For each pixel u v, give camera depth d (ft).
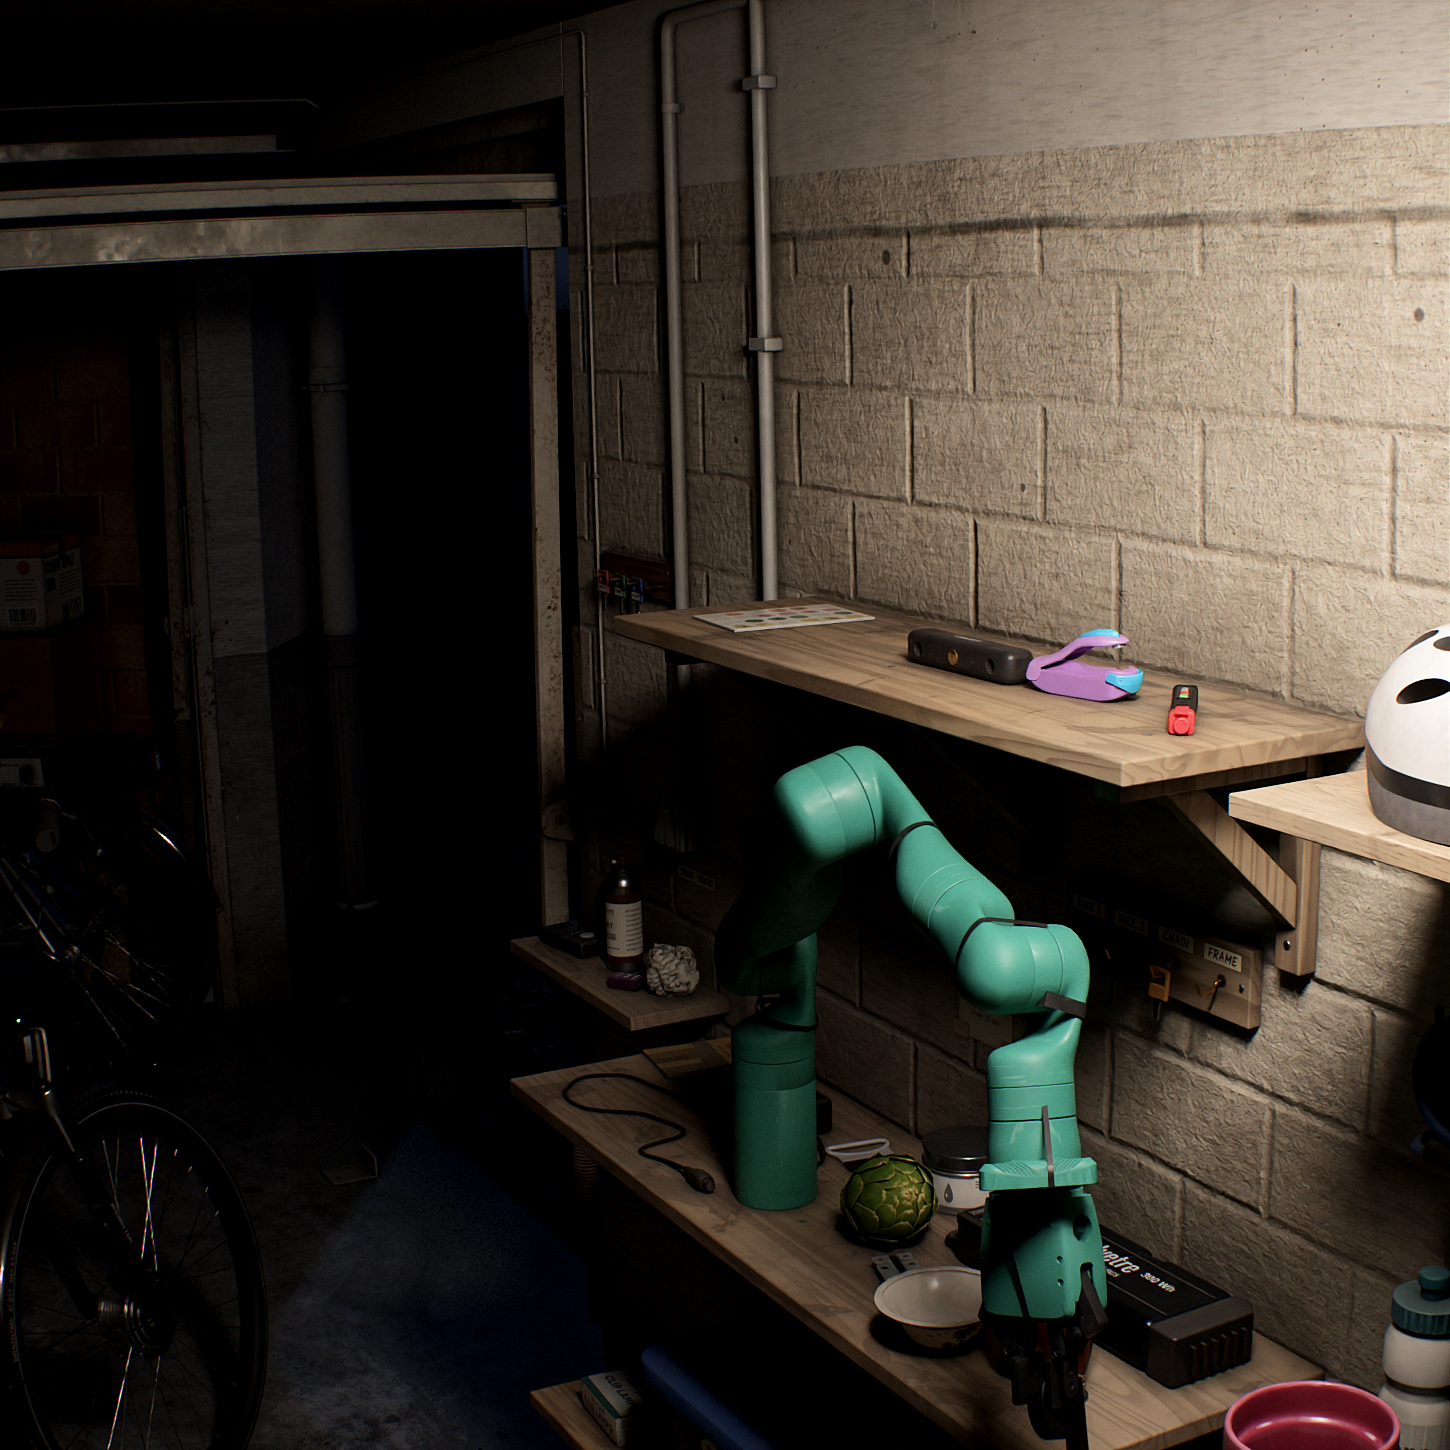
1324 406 6.031
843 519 8.458
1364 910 6.119
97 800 17.262
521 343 28.726
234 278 18.097
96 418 19.213
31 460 19.368
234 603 18.578
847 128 8.088
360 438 23.332
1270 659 6.370
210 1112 16.672
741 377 9.049
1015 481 7.420
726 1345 8.610
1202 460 6.538
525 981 19.840
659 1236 10.809
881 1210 7.330
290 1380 12.376
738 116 8.812
